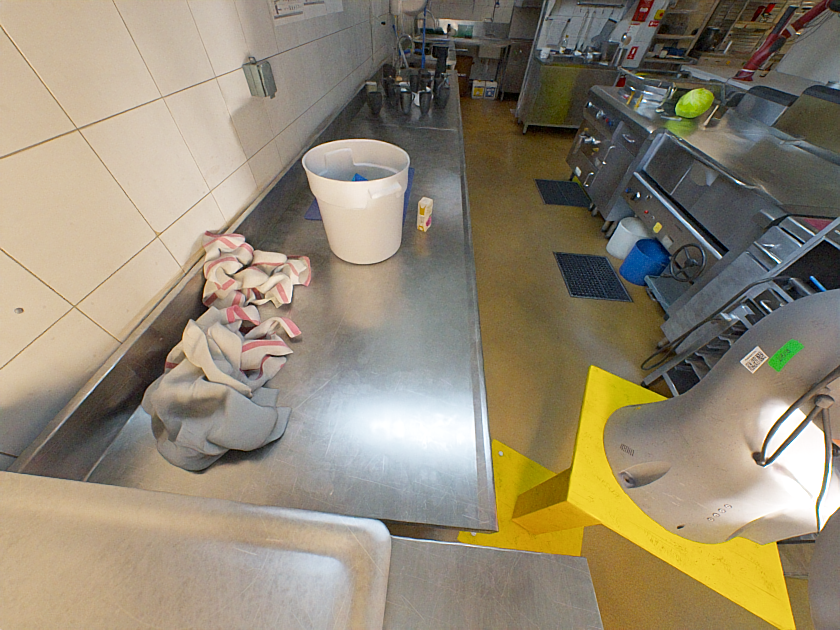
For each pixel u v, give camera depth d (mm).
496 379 1616
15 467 391
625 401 652
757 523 457
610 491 531
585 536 1161
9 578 247
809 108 1778
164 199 607
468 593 299
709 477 423
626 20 3834
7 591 242
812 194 1319
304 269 793
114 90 496
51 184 425
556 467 1327
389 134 1616
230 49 756
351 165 849
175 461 463
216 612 239
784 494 376
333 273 825
